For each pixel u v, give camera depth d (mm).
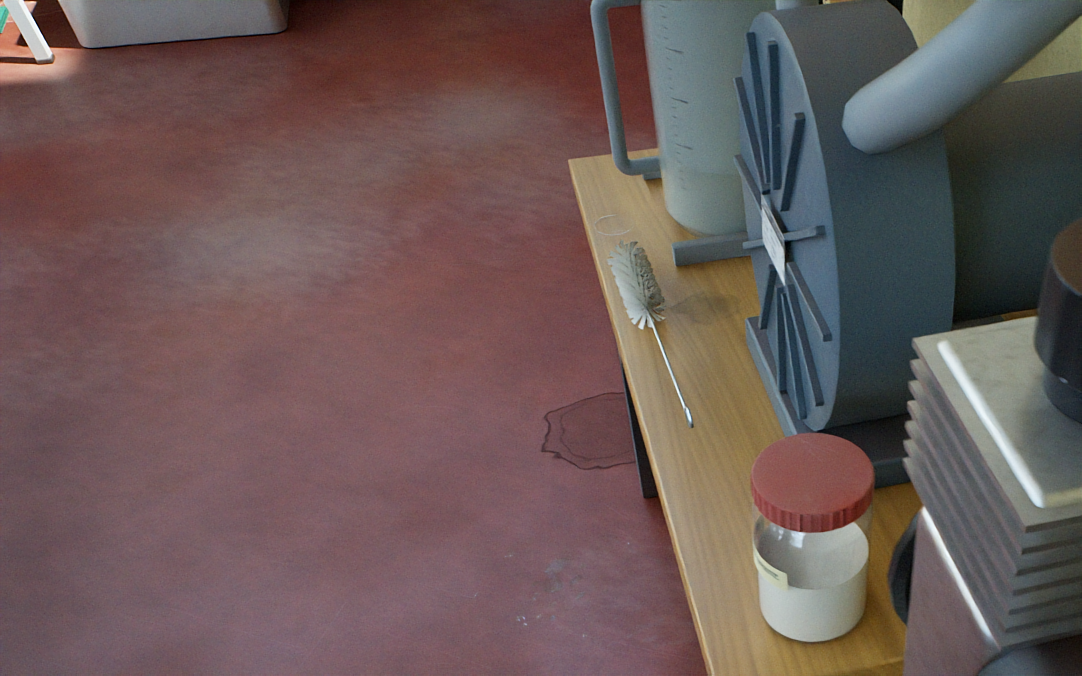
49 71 2678
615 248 1096
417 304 2005
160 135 2456
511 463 1699
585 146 2433
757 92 806
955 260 737
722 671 767
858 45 719
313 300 2013
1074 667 357
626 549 1566
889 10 745
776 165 796
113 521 1613
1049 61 965
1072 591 344
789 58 717
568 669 1414
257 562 1553
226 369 1868
